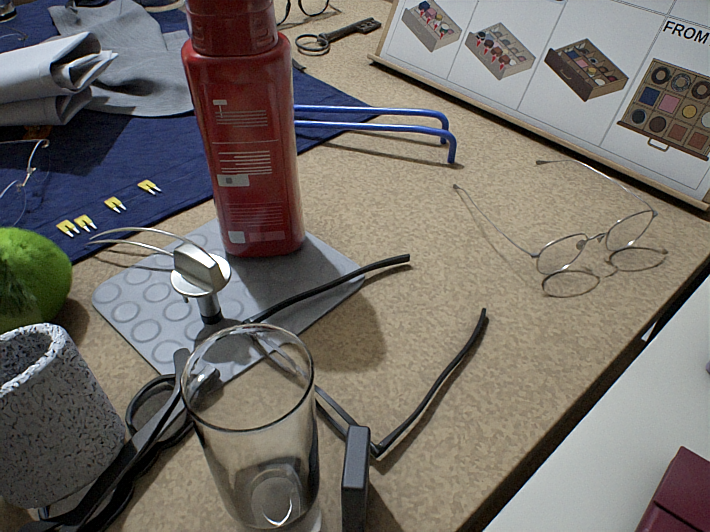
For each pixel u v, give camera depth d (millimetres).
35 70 545
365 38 822
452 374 412
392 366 417
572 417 774
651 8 552
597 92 590
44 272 413
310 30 843
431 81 698
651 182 553
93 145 619
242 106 391
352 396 399
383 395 400
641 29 559
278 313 450
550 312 453
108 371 414
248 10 353
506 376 410
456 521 338
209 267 392
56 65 575
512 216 537
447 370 403
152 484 354
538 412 389
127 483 350
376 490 351
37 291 409
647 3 554
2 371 343
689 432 378
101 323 447
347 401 396
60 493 322
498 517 339
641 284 474
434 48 707
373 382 407
